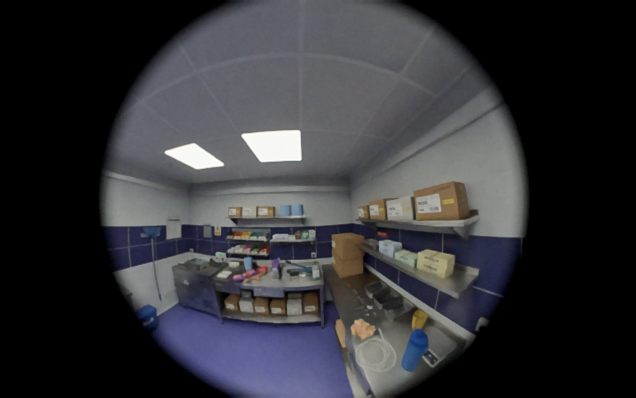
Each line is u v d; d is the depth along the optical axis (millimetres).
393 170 1057
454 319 287
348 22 200
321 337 1035
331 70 435
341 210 2185
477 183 326
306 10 162
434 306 459
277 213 2059
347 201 2226
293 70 429
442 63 238
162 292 864
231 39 215
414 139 742
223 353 589
